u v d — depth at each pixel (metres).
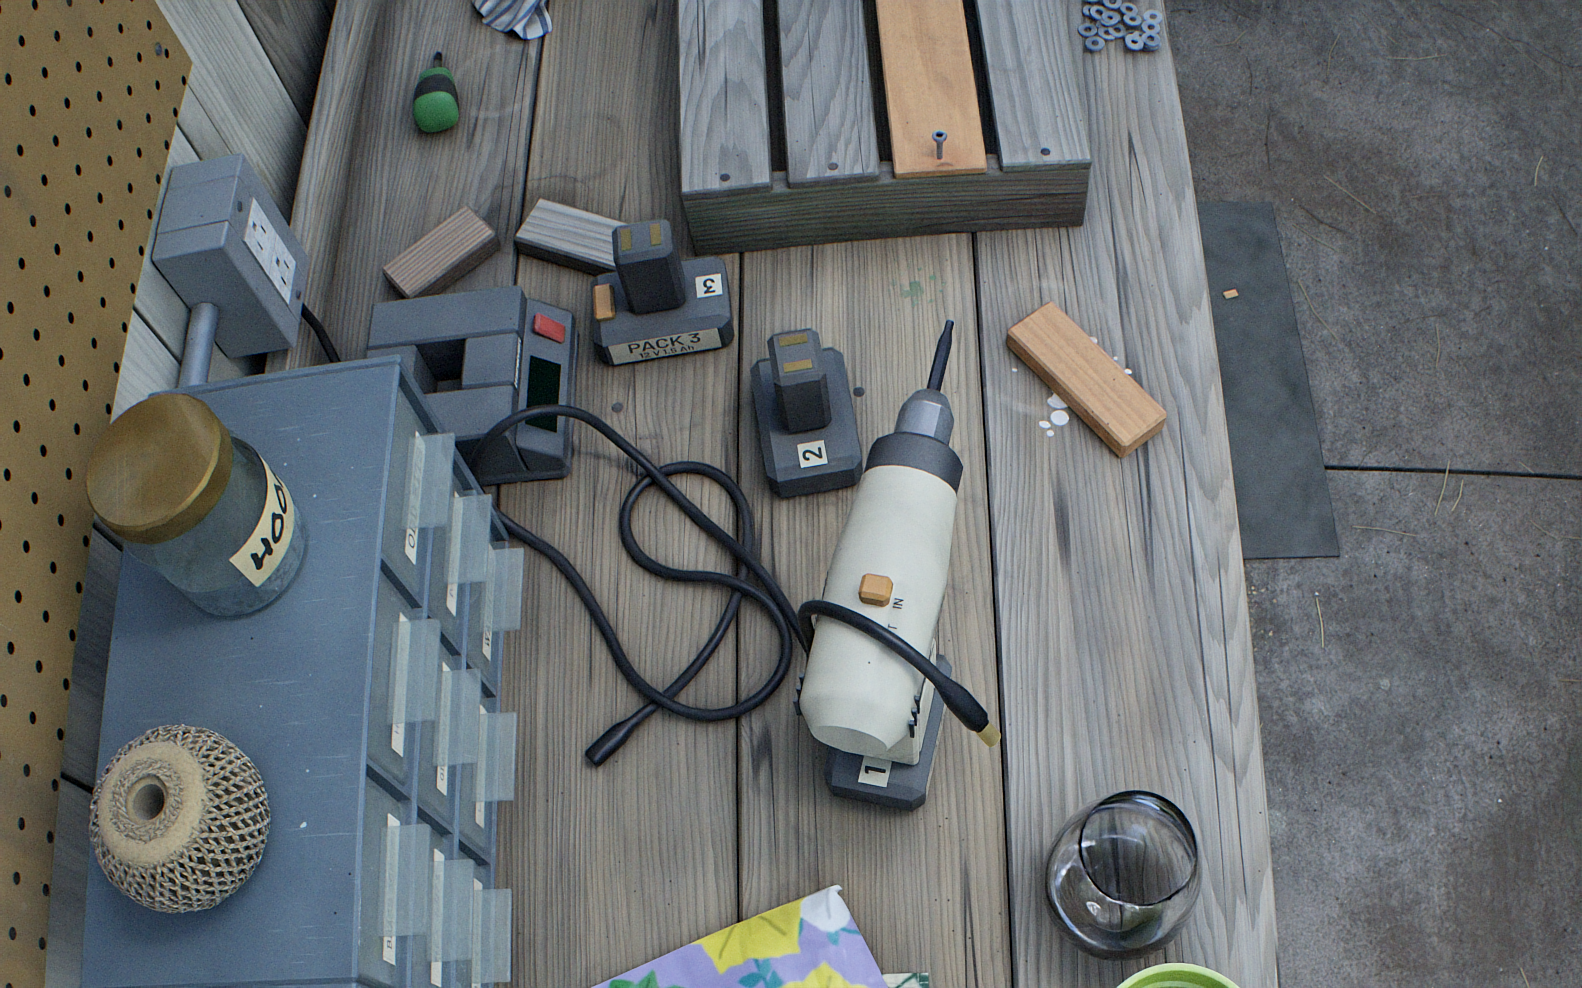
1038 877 0.850
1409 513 1.813
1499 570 1.800
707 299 0.875
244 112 0.833
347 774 0.643
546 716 0.870
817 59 0.863
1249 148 1.905
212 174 0.741
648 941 0.848
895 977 0.841
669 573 0.873
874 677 0.658
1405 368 1.846
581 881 0.854
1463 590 1.796
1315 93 1.922
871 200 0.874
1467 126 1.912
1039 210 0.896
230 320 0.807
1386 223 1.883
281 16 0.868
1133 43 0.942
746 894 0.851
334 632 0.654
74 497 0.641
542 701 0.872
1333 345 1.852
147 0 0.644
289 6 0.878
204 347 0.781
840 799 0.859
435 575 0.806
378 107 0.948
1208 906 0.845
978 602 0.876
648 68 0.946
